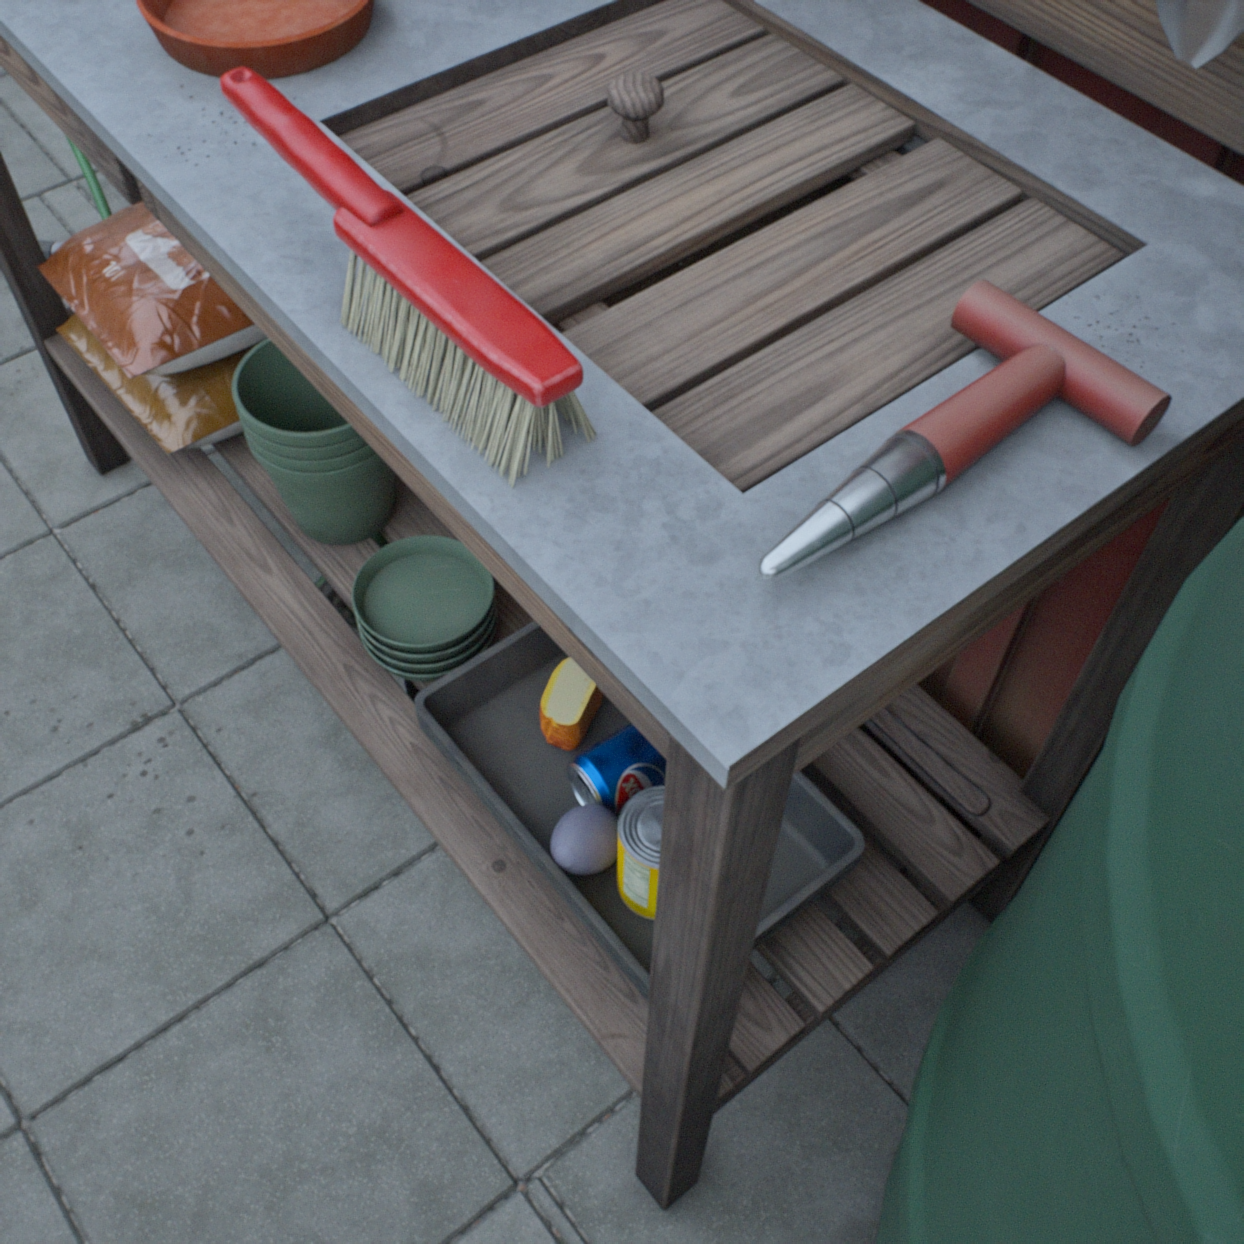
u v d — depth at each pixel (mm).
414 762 1262
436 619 1295
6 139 2259
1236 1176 374
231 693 1593
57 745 1548
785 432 649
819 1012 1126
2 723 1566
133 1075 1321
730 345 686
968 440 596
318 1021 1356
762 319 698
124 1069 1325
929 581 581
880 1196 1261
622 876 1117
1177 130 843
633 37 860
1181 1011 401
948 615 579
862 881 1193
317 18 840
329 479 1302
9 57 989
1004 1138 566
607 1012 1119
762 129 801
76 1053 1334
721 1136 1293
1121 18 788
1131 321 685
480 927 1419
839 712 644
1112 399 616
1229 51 745
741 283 715
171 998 1369
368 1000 1369
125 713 1576
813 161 782
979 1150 605
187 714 1581
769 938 1160
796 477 617
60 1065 1327
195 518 1441
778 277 719
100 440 1760
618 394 649
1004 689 1336
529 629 1259
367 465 1310
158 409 1453
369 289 652
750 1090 1320
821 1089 1321
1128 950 428
